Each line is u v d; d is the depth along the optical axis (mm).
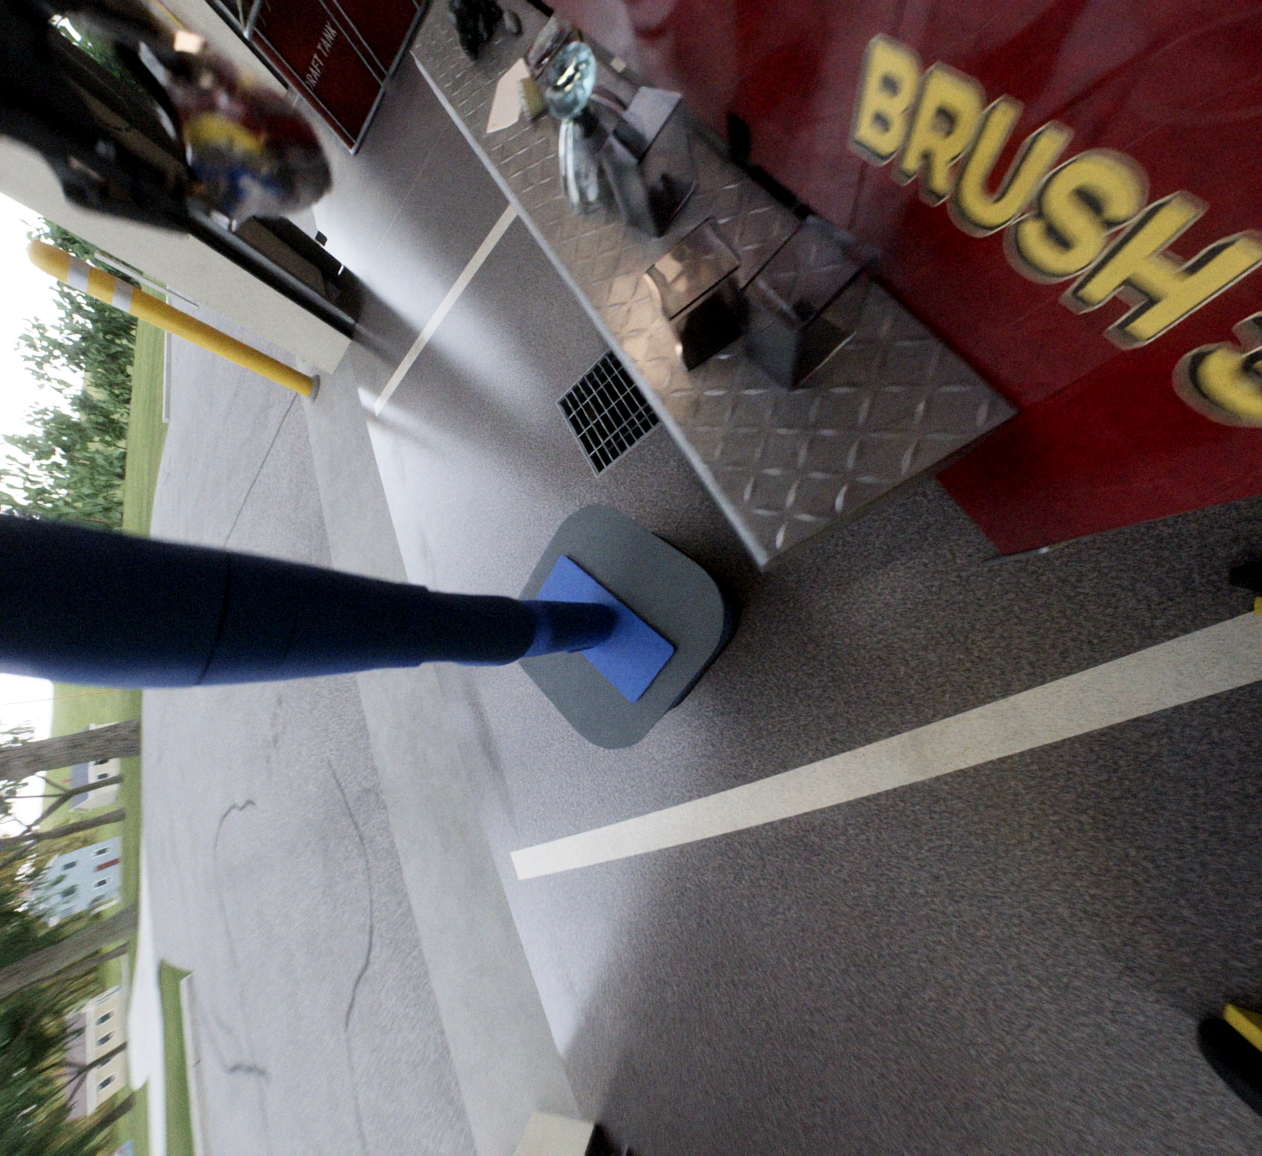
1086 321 174
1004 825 565
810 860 706
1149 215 134
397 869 1448
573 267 448
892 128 202
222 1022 2682
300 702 2043
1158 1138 455
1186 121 115
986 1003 559
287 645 186
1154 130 122
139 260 1349
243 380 3189
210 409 3895
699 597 561
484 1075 1139
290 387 2097
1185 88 111
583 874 980
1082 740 526
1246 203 113
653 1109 837
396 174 1835
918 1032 600
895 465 268
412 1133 1330
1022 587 573
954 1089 569
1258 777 439
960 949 581
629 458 977
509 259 1292
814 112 239
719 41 273
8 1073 15737
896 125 199
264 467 2658
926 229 220
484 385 1316
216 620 158
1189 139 116
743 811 778
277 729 2223
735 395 333
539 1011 1034
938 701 621
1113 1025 487
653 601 600
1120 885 495
